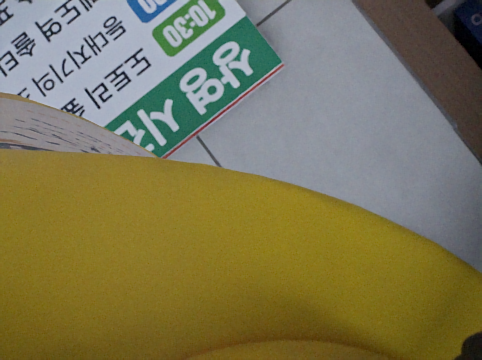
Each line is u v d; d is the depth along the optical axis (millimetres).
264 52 1398
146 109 1413
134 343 92
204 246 97
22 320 95
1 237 99
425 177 1354
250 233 98
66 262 97
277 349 87
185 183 102
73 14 1440
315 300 95
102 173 103
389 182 1361
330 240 100
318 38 1405
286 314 93
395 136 1368
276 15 1419
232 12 1409
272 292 94
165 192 101
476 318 102
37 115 214
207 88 1404
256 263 96
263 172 1392
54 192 101
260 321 92
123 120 1415
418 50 3138
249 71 1398
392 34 3159
